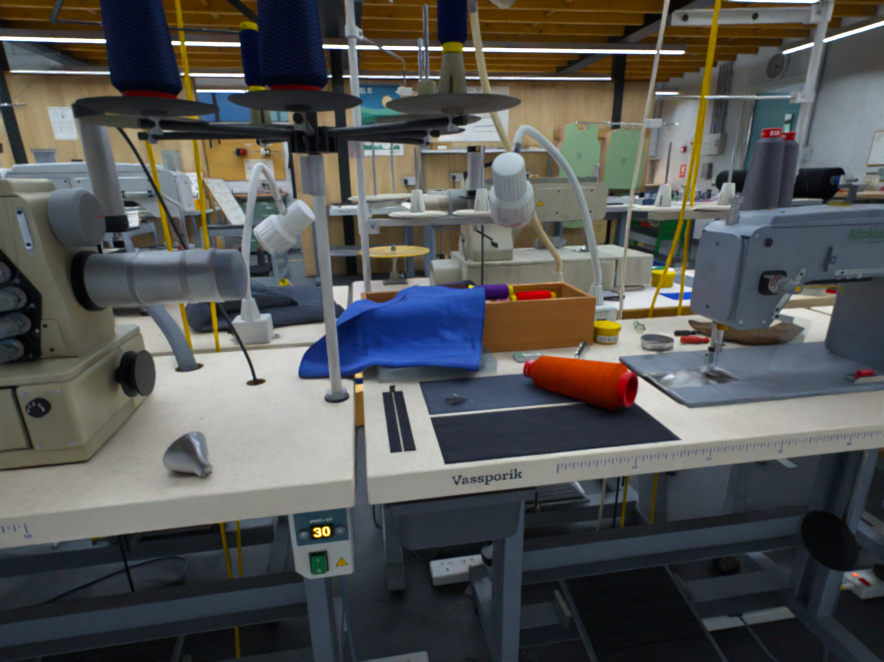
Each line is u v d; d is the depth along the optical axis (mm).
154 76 462
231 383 810
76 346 597
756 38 5886
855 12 4862
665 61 6884
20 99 4785
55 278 573
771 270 691
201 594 891
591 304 927
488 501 587
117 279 605
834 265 707
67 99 4843
